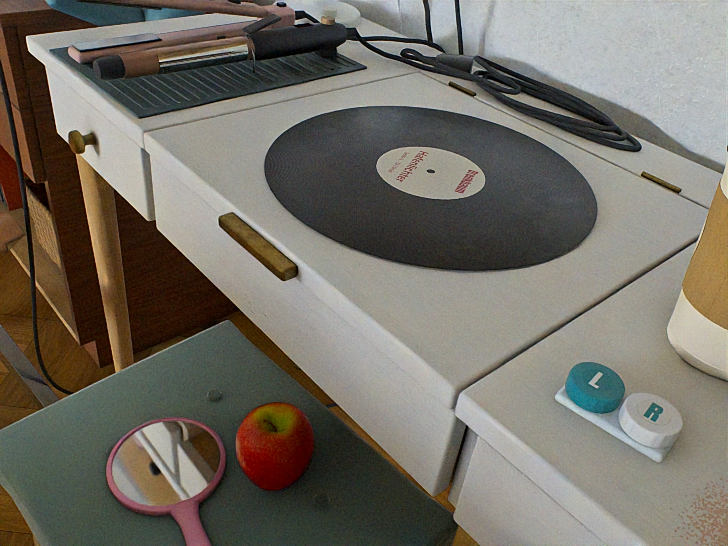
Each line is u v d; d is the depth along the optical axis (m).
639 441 0.368
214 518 0.634
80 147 0.730
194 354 0.806
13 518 1.106
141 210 0.707
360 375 0.482
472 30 0.900
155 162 0.637
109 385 0.753
